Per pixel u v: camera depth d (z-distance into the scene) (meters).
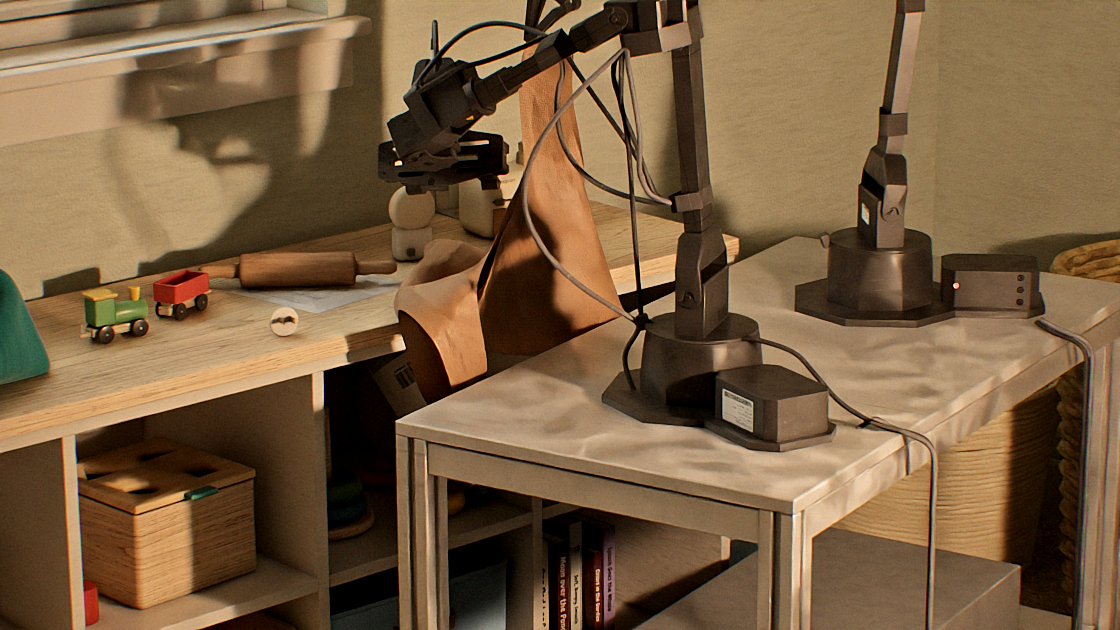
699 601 3.462
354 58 3.684
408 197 3.546
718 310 3.085
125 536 3.212
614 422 3.031
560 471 2.942
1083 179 4.306
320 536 3.307
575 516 3.763
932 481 2.981
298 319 3.260
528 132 3.349
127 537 3.210
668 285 3.764
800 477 2.860
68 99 3.387
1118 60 4.215
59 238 3.434
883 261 3.389
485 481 2.998
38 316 3.341
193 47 3.468
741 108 4.194
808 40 4.262
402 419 3.044
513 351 3.362
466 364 3.199
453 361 3.186
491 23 3.126
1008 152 4.405
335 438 3.760
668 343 3.045
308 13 3.655
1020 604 4.113
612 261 3.567
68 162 3.420
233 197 3.598
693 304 3.036
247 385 3.188
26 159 3.380
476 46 3.820
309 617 3.348
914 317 3.377
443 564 3.091
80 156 3.430
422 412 3.067
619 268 3.540
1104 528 3.600
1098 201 4.293
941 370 3.204
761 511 2.819
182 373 3.123
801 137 4.295
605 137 4.018
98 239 3.472
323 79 3.640
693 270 3.022
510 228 3.304
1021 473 4.134
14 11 3.434
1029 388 3.284
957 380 3.168
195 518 3.255
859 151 4.392
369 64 3.702
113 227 3.484
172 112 3.492
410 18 3.733
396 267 3.460
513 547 3.576
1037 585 4.184
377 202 3.759
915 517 4.117
